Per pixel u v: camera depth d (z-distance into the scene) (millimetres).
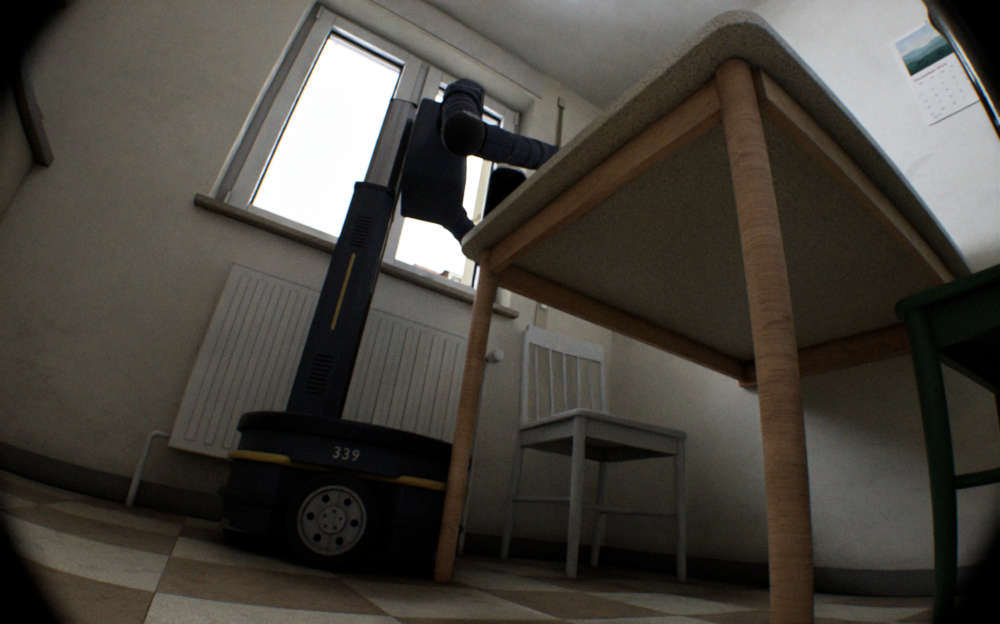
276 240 1600
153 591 408
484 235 1087
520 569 1284
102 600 330
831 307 1191
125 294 1304
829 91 642
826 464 1310
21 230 1182
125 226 1352
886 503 1135
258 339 1387
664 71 648
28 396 1095
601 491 1782
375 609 538
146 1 1566
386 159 1340
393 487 887
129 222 1361
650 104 702
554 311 2179
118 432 1198
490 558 1534
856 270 1022
